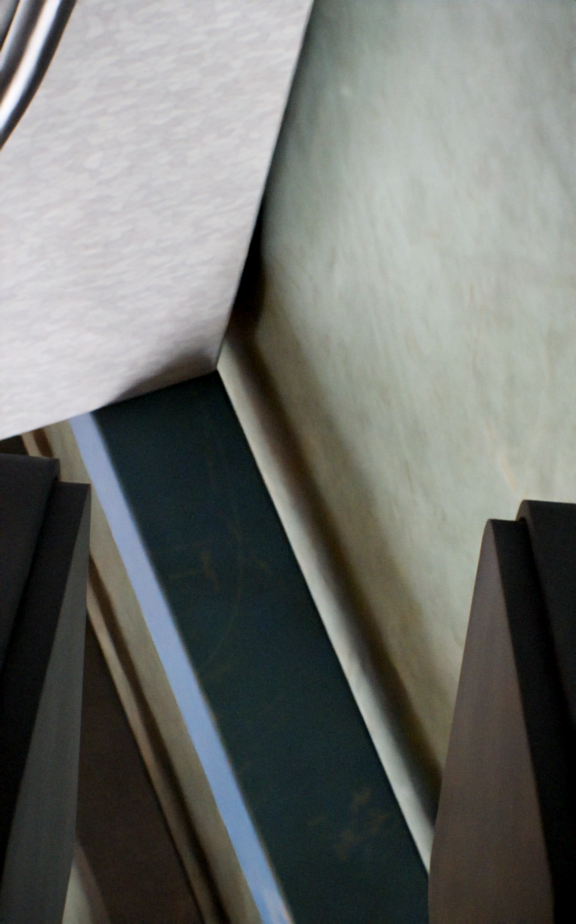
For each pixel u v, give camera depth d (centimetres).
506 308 31.5
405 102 32.8
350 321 39.4
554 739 9.1
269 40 32.7
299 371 44.1
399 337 36.9
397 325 36.8
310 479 46.1
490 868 9.9
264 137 36.0
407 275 35.4
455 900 11.1
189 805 79.6
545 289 29.8
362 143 35.4
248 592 45.0
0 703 8.9
